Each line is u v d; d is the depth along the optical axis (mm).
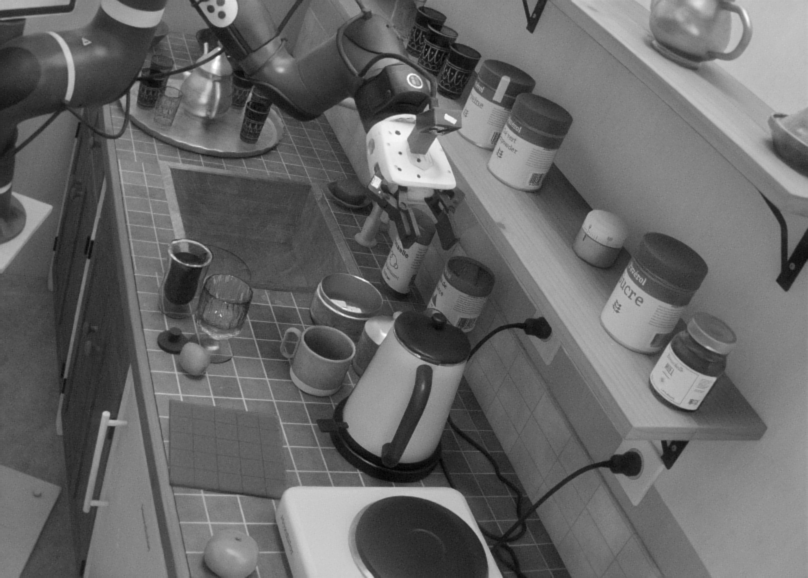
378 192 1185
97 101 1562
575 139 1521
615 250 1285
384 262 1967
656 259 1089
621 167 1411
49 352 2695
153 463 1304
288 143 2264
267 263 2091
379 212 1968
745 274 1171
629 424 1014
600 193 1451
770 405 1111
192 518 1237
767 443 1108
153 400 1394
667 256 1103
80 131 2588
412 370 1363
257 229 2140
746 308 1164
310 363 1506
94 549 1741
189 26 2628
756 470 1118
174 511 1235
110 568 1589
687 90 1041
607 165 1442
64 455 2402
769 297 1131
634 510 1307
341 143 2355
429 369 1348
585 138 1497
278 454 1391
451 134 1502
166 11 2578
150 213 1803
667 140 1325
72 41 1483
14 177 2722
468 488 1488
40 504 2222
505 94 1452
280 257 2130
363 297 1768
